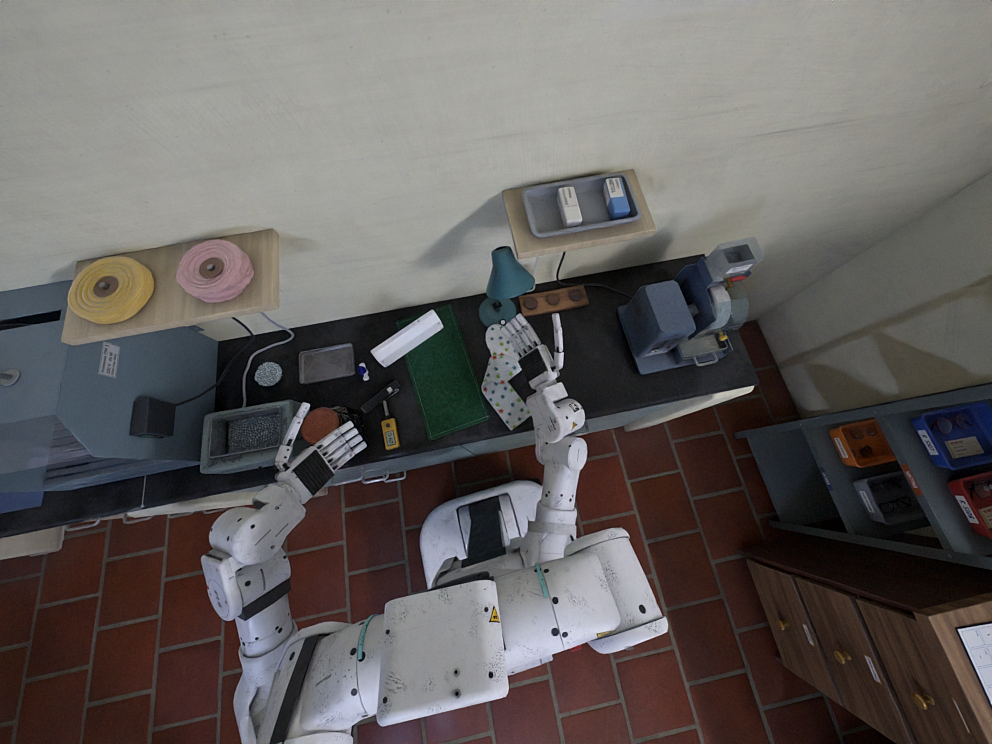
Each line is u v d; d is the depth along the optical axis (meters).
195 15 0.375
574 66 0.499
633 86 0.544
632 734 1.369
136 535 1.595
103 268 0.613
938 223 1.102
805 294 1.588
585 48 0.480
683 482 1.648
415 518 1.608
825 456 1.274
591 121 0.586
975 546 0.932
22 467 0.811
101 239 0.614
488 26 0.435
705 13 0.469
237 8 0.377
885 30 0.539
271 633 0.599
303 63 0.434
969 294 1.063
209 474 0.901
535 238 0.654
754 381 0.966
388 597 1.514
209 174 0.543
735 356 0.987
